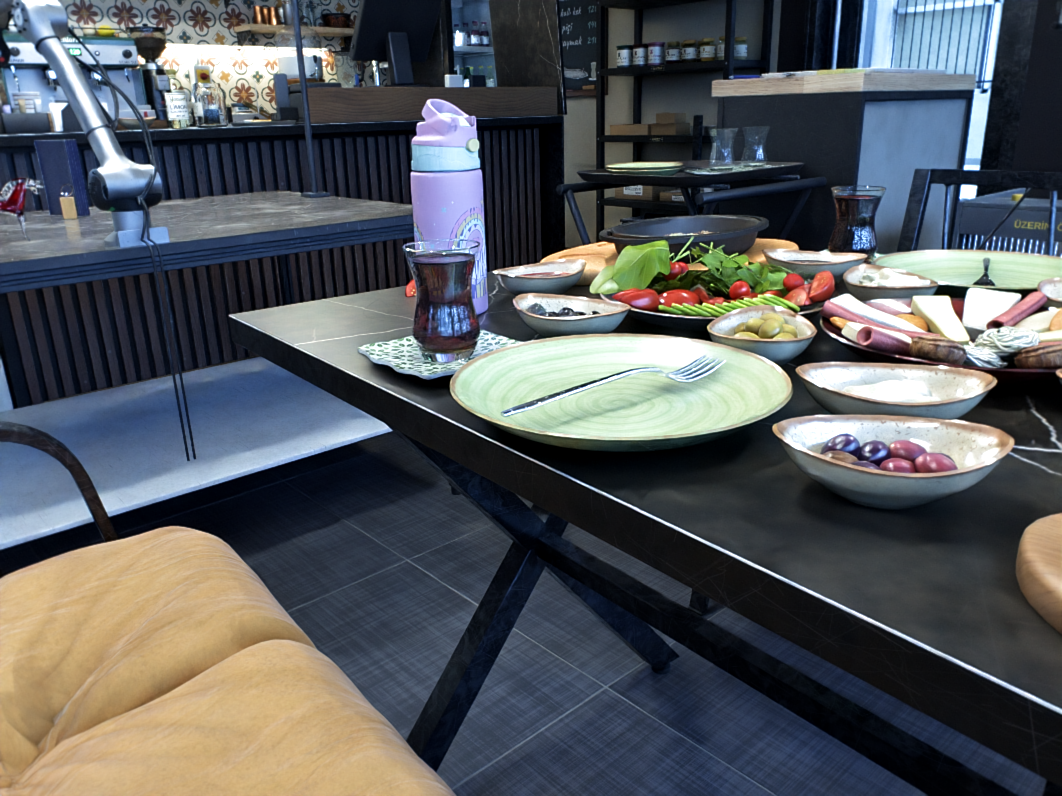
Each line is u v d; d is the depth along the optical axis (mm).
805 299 773
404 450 2475
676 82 4659
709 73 4490
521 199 3611
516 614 1191
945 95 2082
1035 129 3423
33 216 2067
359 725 650
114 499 1675
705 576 411
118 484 1744
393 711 1392
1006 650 319
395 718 1376
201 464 1833
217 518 2086
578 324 716
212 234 1643
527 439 510
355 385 687
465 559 1860
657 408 566
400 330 820
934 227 2239
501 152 3488
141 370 2702
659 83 4746
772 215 2047
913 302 749
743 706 1380
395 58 3262
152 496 1683
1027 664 311
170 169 2623
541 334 752
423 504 2129
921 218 1776
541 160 3663
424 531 1991
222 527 2039
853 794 1198
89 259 1464
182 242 1561
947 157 2196
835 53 4053
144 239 1527
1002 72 3599
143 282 2644
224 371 2507
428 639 1581
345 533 1992
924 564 380
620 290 828
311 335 811
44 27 1517
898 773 782
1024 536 366
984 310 718
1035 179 1599
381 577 1798
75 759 653
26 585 861
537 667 1492
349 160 3026
